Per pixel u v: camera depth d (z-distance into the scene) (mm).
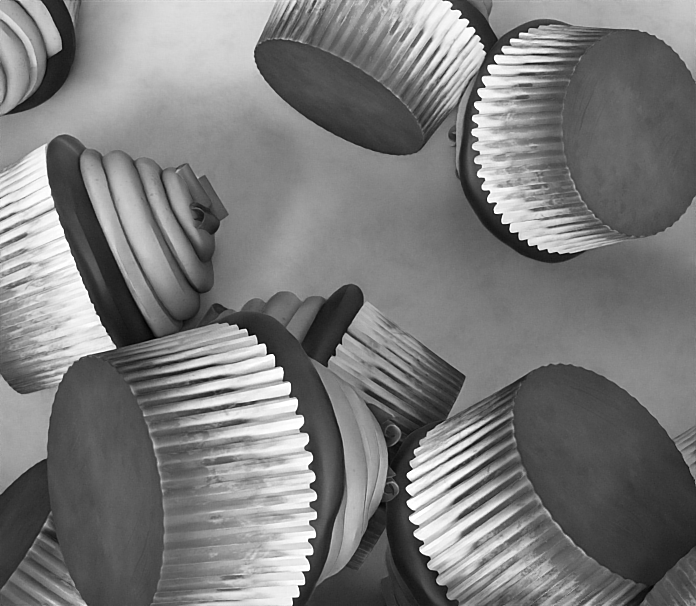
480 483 303
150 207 374
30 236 363
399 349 355
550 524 291
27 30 414
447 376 358
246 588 287
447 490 310
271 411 286
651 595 282
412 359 355
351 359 346
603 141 382
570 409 316
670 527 312
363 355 349
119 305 364
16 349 370
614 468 313
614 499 306
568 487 300
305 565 287
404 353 355
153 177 378
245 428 281
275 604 292
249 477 280
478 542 302
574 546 290
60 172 368
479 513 300
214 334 302
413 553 308
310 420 286
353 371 344
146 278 371
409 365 353
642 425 328
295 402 288
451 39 409
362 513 301
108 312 363
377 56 401
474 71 424
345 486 294
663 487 319
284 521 282
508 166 390
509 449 299
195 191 387
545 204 387
